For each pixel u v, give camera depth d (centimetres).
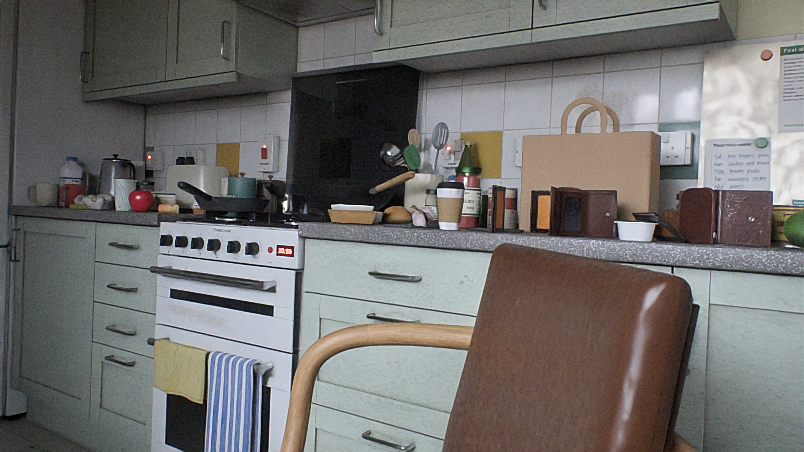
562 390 59.0
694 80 160.8
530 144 152.5
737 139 154.3
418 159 185.7
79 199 241.4
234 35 216.6
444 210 138.3
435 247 140.7
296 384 100.3
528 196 152.6
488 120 194.5
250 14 221.3
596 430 48.2
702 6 131.7
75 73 270.3
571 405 55.6
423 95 208.4
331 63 231.8
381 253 147.2
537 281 73.9
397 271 144.5
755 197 108.9
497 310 85.0
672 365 45.8
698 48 160.4
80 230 224.3
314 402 158.8
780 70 149.2
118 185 211.3
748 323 104.3
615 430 45.8
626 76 170.7
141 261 202.6
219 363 165.4
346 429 152.7
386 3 179.2
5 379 253.1
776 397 101.9
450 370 137.0
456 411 90.2
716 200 111.3
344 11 221.4
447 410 137.4
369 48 221.7
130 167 263.4
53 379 235.7
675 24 135.1
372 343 99.2
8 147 249.3
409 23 175.5
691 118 161.2
